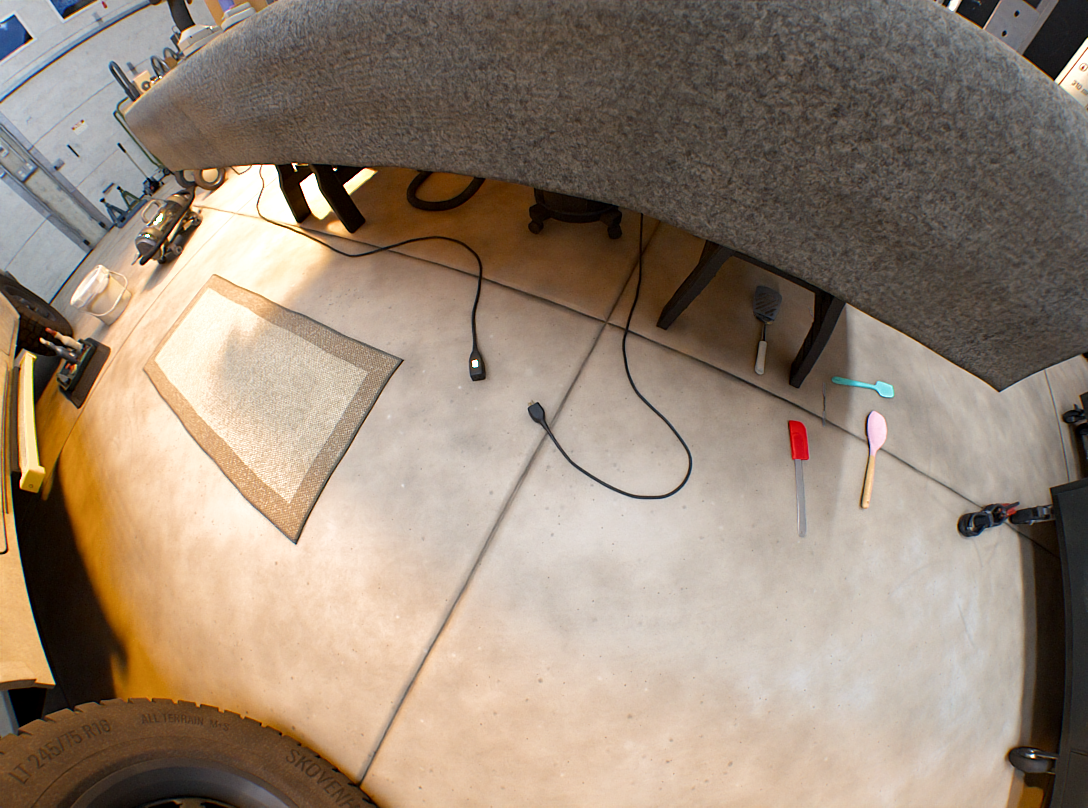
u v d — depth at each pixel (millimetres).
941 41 85
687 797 459
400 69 258
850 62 130
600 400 830
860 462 747
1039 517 516
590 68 218
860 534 672
